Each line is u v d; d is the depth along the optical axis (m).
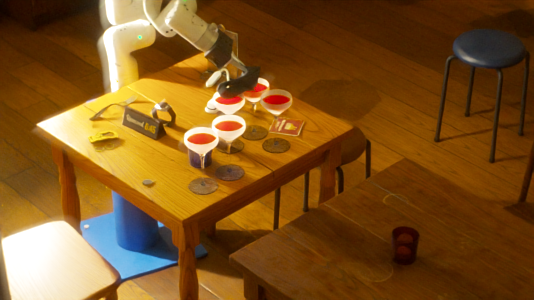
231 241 4.245
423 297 2.848
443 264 2.959
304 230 3.079
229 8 5.908
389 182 3.274
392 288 2.877
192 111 3.602
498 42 4.612
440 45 5.572
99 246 4.195
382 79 5.284
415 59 5.449
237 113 3.593
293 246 3.020
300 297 2.846
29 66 5.375
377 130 4.907
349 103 5.098
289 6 5.931
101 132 3.469
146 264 4.107
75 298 3.273
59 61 5.417
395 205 3.179
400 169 3.331
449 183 3.271
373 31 5.695
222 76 3.726
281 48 5.538
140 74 5.314
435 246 3.023
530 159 3.609
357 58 5.455
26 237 3.515
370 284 2.889
